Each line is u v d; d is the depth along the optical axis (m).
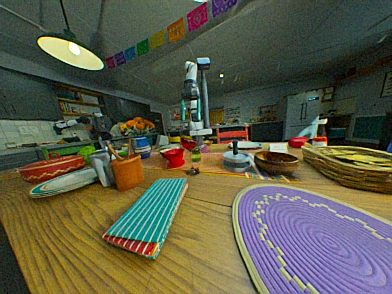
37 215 0.251
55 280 0.130
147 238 0.147
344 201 0.204
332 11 1.391
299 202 0.206
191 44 1.705
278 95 3.859
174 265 0.133
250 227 0.167
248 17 1.359
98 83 2.627
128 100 3.122
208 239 0.160
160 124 5.061
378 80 2.351
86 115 2.266
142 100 4.006
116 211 0.238
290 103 3.221
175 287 0.115
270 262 0.124
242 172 0.355
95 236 0.183
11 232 0.209
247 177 0.328
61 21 1.191
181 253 0.145
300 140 0.561
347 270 0.112
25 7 1.038
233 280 0.116
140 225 0.167
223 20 1.365
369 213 0.171
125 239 0.154
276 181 0.292
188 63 0.394
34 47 1.475
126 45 1.599
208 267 0.128
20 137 1.602
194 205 0.233
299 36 1.764
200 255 0.141
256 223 0.172
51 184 0.367
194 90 0.386
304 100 3.081
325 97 3.385
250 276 0.115
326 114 3.453
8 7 1.026
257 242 0.146
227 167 0.383
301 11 1.350
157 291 0.113
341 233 0.147
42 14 1.109
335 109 3.287
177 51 1.827
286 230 0.158
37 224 0.223
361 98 2.656
